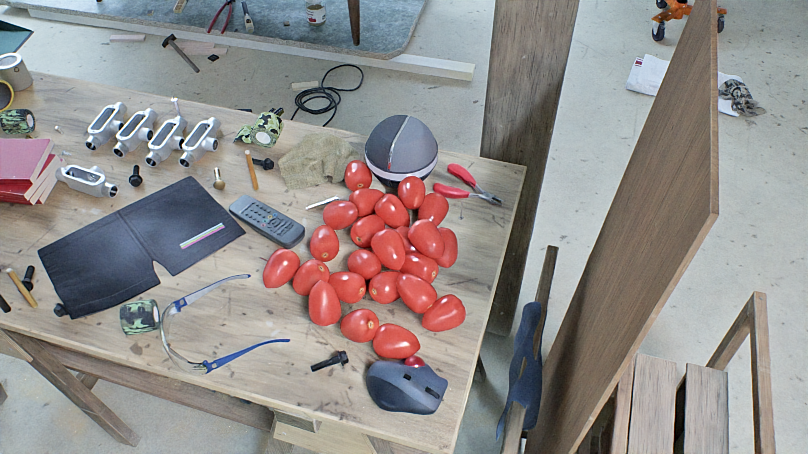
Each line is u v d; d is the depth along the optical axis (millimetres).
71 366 1529
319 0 2758
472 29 2947
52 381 1487
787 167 2344
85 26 2988
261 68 2761
